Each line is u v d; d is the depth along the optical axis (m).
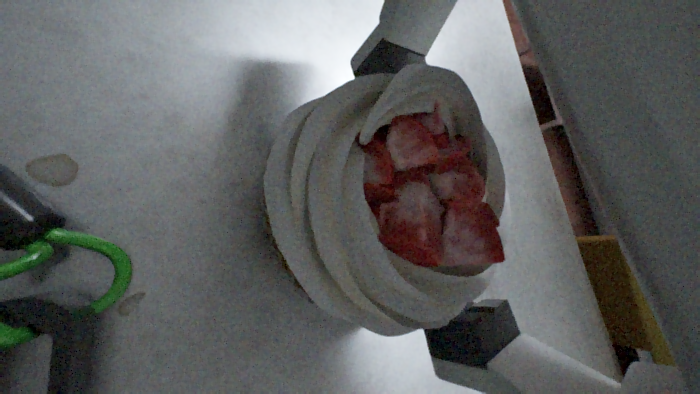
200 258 0.074
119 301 0.064
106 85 0.072
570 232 0.176
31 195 0.056
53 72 0.067
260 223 0.083
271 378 0.076
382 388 0.092
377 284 0.050
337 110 0.058
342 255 0.050
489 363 0.056
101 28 0.074
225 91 0.086
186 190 0.076
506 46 0.185
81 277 0.062
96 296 0.063
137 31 0.078
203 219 0.076
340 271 0.050
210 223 0.077
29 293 0.058
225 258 0.077
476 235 0.053
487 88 0.163
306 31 0.107
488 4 0.184
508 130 0.165
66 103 0.067
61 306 0.051
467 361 0.060
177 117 0.078
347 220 0.051
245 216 0.082
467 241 0.053
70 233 0.059
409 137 0.055
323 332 0.086
